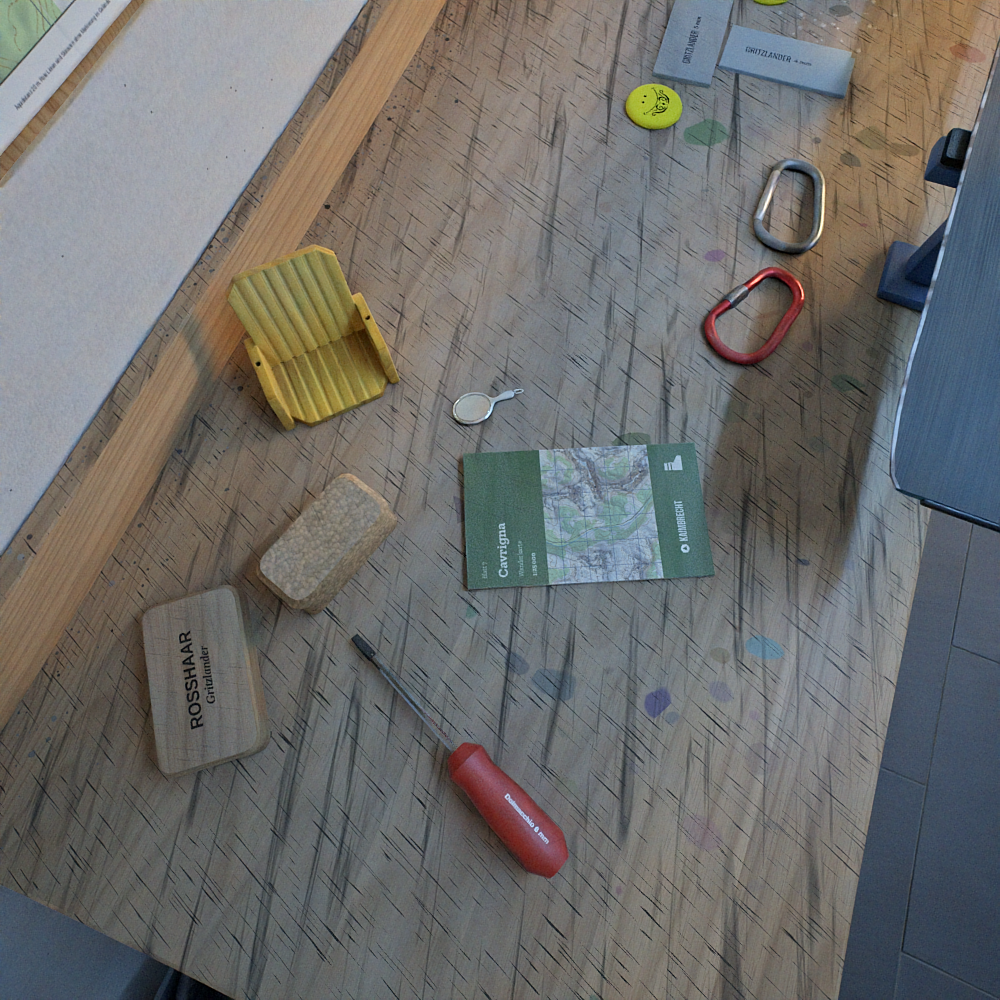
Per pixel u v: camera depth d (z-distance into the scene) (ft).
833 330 1.777
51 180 1.172
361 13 1.849
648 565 1.558
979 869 3.966
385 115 2.028
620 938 1.331
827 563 1.573
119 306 1.423
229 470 1.656
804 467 1.651
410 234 1.883
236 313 1.548
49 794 1.423
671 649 1.512
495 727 1.460
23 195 1.135
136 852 1.386
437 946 1.329
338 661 1.507
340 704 1.477
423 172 1.955
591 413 1.701
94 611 1.546
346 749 1.447
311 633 1.527
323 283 1.590
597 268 1.843
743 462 1.656
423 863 1.376
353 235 1.883
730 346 1.762
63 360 1.336
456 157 1.973
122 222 1.349
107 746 1.452
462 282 1.830
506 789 1.331
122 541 1.599
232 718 1.369
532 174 1.951
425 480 1.645
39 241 1.192
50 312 1.266
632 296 1.813
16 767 1.440
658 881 1.363
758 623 1.529
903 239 1.871
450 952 1.325
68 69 1.054
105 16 1.083
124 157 1.297
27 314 1.222
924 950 3.838
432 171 1.956
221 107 1.493
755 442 1.673
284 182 1.693
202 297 1.557
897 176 1.942
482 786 1.328
